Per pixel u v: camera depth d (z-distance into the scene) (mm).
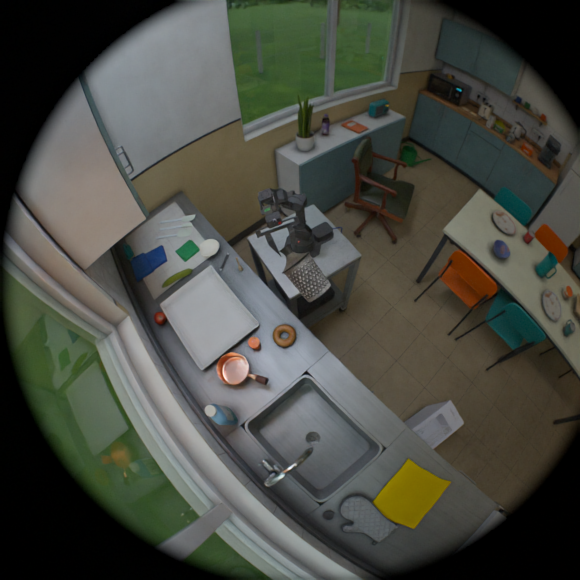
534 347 2043
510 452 1570
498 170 2658
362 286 2383
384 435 1018
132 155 1257
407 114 3038
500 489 1399
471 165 2956
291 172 2121
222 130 1616
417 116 3097
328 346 2128
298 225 1424
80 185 575
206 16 868
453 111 2620
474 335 2143
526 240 1714
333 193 2579
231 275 1393
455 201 2948
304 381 1242
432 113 2882
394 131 2509
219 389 1114
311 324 2004
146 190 1506
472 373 1977
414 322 2219
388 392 1942
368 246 2589
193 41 965
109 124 999
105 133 539
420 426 1434
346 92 2212
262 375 1152
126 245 1449
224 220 2271
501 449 1603
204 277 1381
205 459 793
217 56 1148
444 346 2107
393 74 2369
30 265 496
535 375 1901
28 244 486
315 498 880
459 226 1772
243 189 2178
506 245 1632
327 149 2082
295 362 1183
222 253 1459
